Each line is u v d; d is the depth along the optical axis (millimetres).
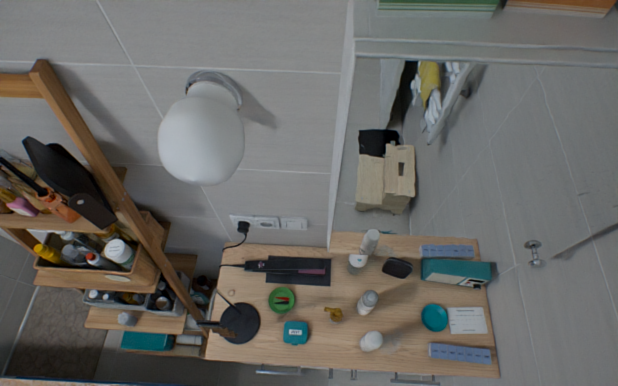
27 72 588
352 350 1101
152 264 1034
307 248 1257
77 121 637
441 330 1111
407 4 329
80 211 688
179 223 1153
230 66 551
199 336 1623
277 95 602
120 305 1243
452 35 328
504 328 1066
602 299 707
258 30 490
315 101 610
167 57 542
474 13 336
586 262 755
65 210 739
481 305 1163
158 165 834
